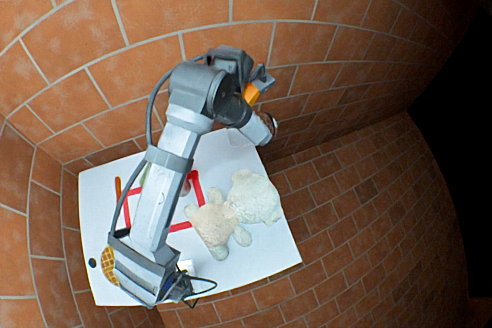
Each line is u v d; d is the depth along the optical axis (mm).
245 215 538
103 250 517
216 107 201
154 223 186
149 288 187
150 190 191
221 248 534
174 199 197
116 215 188
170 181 189
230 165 747
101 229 589
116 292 470
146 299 193
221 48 236
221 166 744
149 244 185
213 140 800
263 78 287
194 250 585
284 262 568
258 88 300
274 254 583
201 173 727
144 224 188
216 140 800
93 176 697
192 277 271
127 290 210
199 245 595
